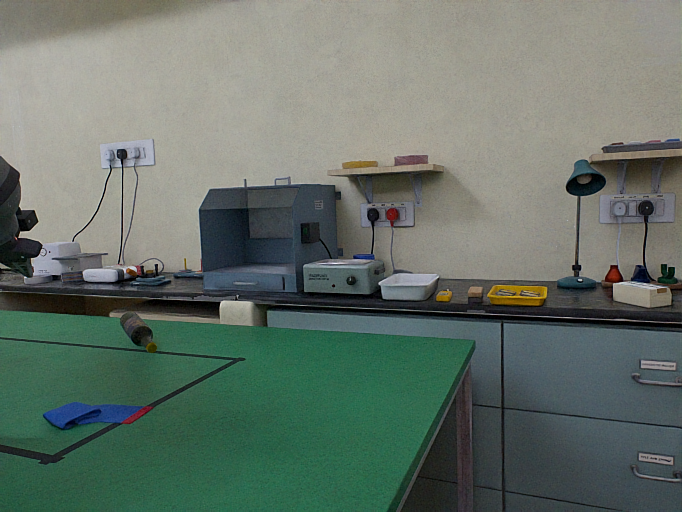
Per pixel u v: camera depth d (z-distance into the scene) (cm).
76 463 75.1
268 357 122.9
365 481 67.5
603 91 158.1
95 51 230.3
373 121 186.1
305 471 70.5
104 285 196.1
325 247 174.4
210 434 83.0
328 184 195.1
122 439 82.4
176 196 221.9
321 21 189.5
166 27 215.0
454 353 120.6
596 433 129.9
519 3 164.3
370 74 184.7
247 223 202.7
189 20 210.5
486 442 140.5
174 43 214.3
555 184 165.8
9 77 251.9
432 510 148.4
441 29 174.0
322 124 193.5
